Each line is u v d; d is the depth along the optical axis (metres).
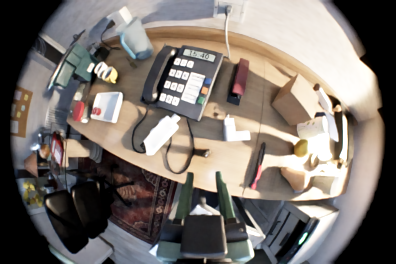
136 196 1.158
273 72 0.314
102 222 0.504
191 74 0.276
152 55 0.352
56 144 0.448
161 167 0.300
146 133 0.314
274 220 0.502
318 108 0.285
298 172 0.229
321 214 0.226
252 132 0.296
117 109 0.317
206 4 0.200
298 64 0.266
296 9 0.085
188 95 0.282
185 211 0.108
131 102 0.331
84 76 0.298
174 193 1.141
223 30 0.293
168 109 0.293
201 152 0.298
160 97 0.289
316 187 0.227
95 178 0.708
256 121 0.299
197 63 0.271
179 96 0.286
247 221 0.452
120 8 0.181
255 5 0.151
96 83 0.363
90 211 0.437
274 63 0.319
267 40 0.267
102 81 0.360
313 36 0.128
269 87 0.308
